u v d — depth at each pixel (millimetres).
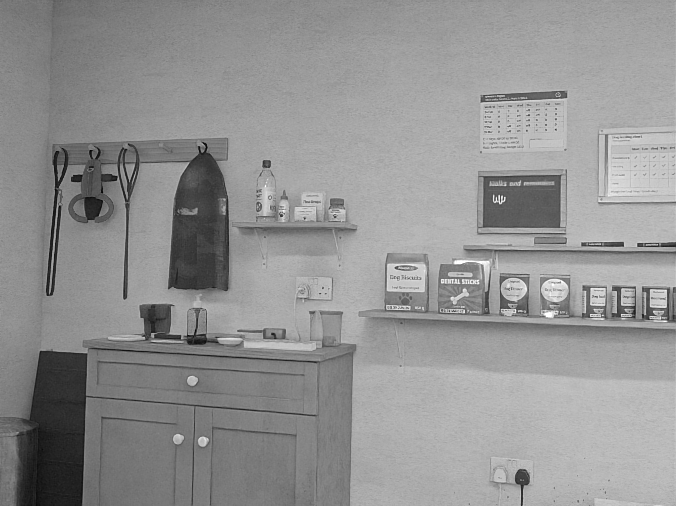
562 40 2622
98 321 3162
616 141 2540
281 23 2955
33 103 3188
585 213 2577
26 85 3147
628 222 2533
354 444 2798
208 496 2522
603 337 2543
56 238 3148
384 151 2805
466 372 2680
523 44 2663
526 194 2624
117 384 2655
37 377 3113
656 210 2507
